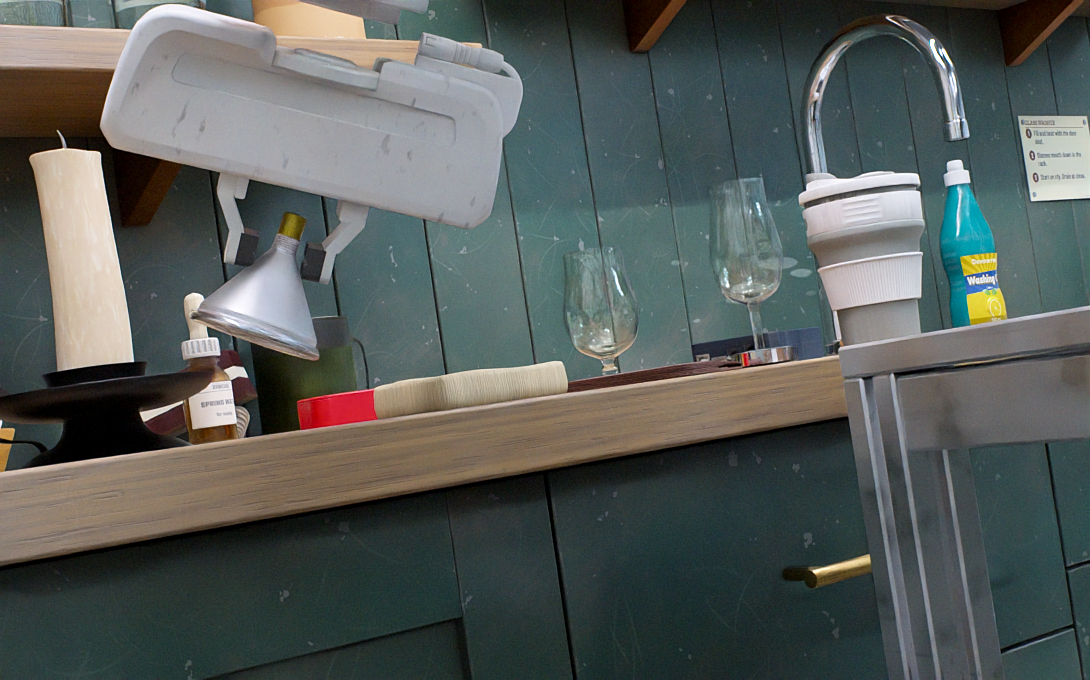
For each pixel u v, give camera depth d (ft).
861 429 2.532
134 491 2.349
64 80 3.739
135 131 2.540
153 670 2.472
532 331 5.293
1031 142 7.193
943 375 2.347
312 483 2.535
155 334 4.456
